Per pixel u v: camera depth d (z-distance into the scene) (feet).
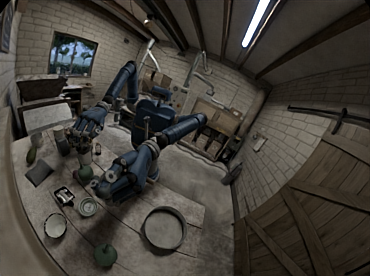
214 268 2.385
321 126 2.101
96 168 1.564
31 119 0.928
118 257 0.692
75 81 4.768
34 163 0.707
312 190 1.723
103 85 7.678
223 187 7.113
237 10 1.986
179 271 0.806
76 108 5.852
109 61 6.594
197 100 7.837
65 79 1.766
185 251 1.089
